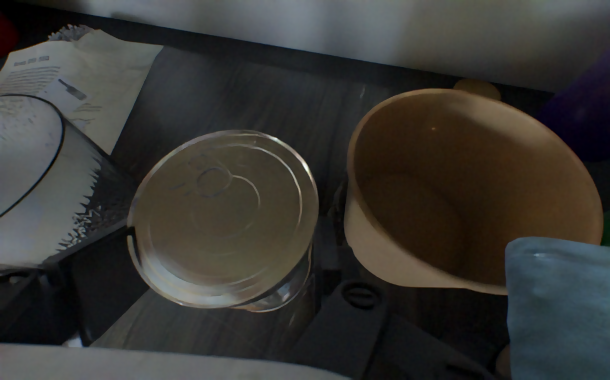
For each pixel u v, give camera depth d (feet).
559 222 0.400
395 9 0.827
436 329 0.547
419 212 0.650
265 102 0.910
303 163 0.345
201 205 0.324
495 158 0.518
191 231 0.308
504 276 0.407
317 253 0.235
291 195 0.327
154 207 0.325
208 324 0.568
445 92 0.481
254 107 0.900
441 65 0.933
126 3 1.144
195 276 0.281
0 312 0.174
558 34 0.748
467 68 0.913
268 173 0.345
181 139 0.839
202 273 0.283
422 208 0.655
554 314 0.225
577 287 0.239
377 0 0.821
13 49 1.142
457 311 0.563
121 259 0.289
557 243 0.291
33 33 1.203
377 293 0.190
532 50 0.803
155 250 0.297
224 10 1.021
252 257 0.289
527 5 0.715
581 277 0.247
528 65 0.842
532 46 0.794
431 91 0.481
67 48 1.017
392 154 0.634
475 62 0.887
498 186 0.528
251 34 1.076
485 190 0.559
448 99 0.493
